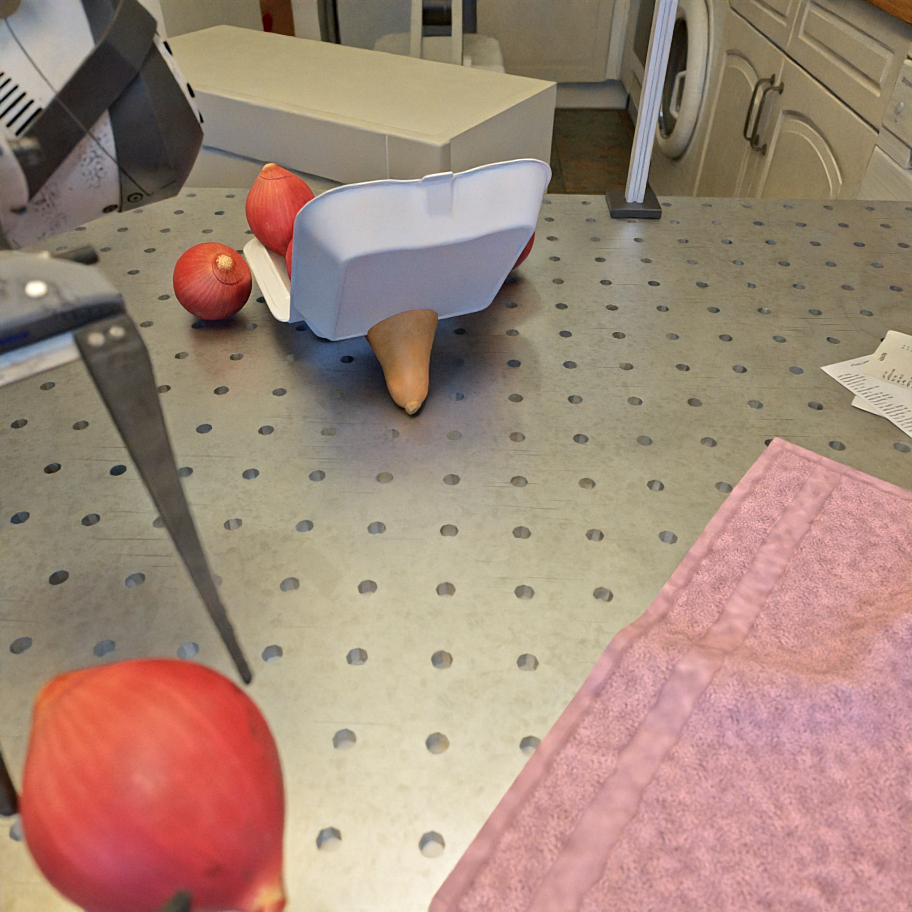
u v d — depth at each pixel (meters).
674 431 0.597
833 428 0.600
